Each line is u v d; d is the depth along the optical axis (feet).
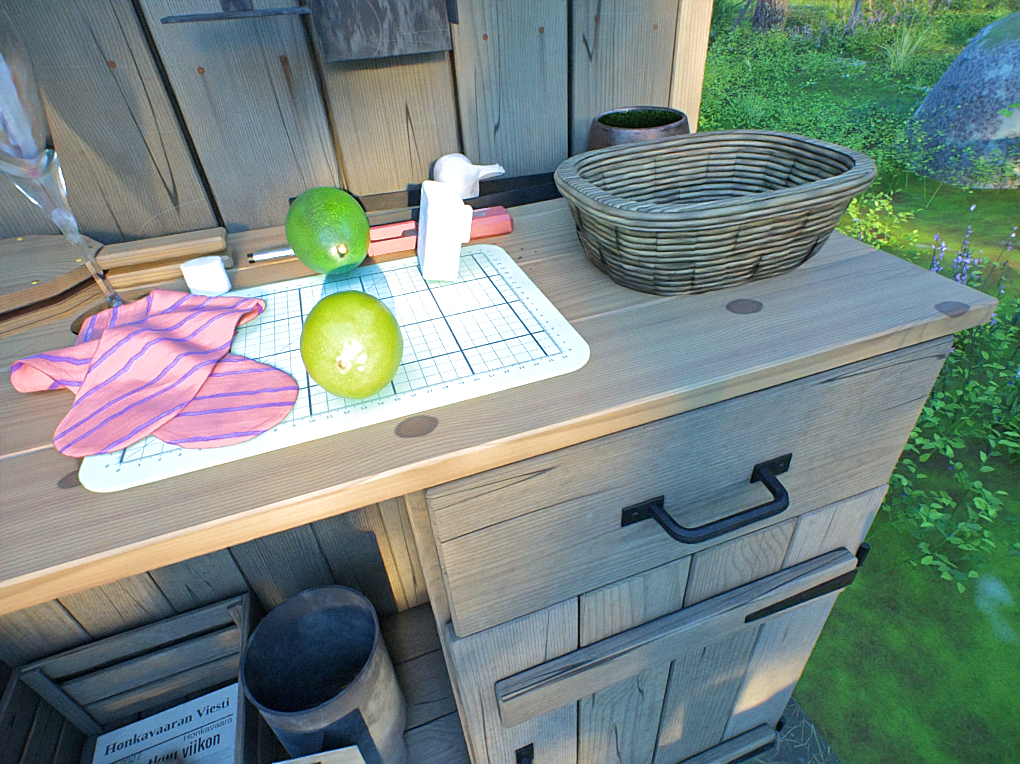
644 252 1.303
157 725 2.827
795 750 2.889
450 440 1.016
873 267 1.459
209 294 1.518
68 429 1.092
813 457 1.394
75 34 1.606
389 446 1.013
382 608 3.279
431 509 1.047
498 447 1.013
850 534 1.720
